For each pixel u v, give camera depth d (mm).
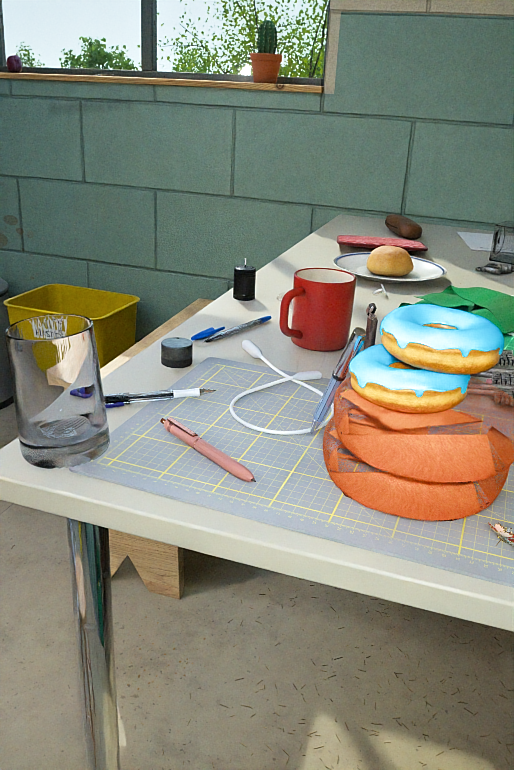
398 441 514
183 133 1995
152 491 567
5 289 2250
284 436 666
